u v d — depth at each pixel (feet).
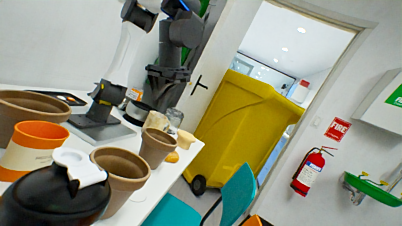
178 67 1.755
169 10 1.609
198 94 5.180
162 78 1.808
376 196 5.590
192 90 4.503
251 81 6.638
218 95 7.643
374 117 6.071
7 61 2.414
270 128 7.643
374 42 6.456
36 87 2.674
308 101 16.632
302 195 6.375
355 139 6.607
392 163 6.501
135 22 2.256
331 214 6.814
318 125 6.750
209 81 5.583
